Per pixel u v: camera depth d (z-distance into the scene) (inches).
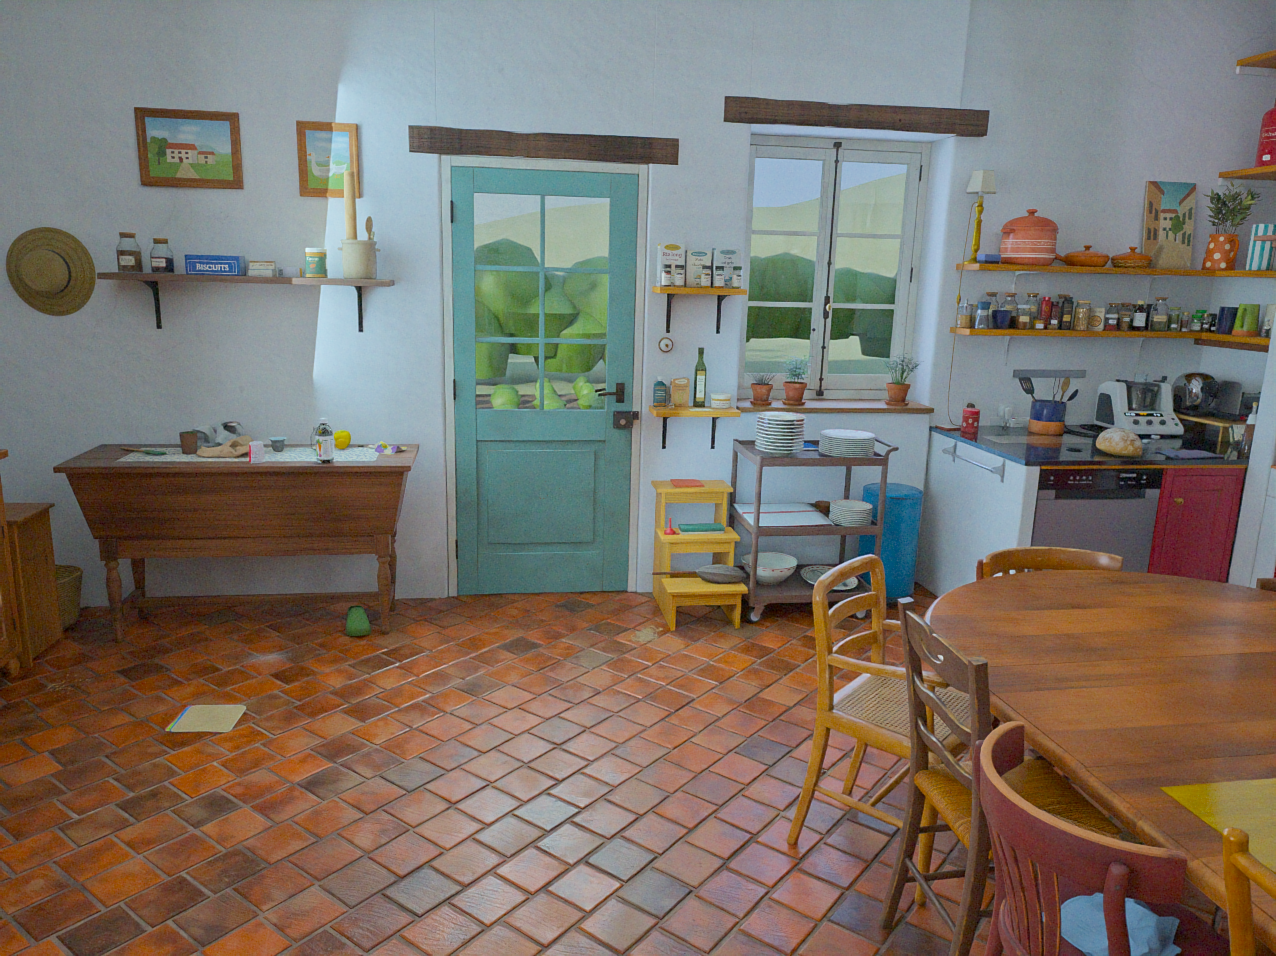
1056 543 166.98
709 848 108.04
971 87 182.88
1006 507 168.55
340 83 163.75
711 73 172.67
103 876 100.44
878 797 104.31
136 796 115.35
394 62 164.30
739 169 177.26
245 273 166.25
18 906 95.56
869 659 162.59
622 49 169.47
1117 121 190.31
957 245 189.50
